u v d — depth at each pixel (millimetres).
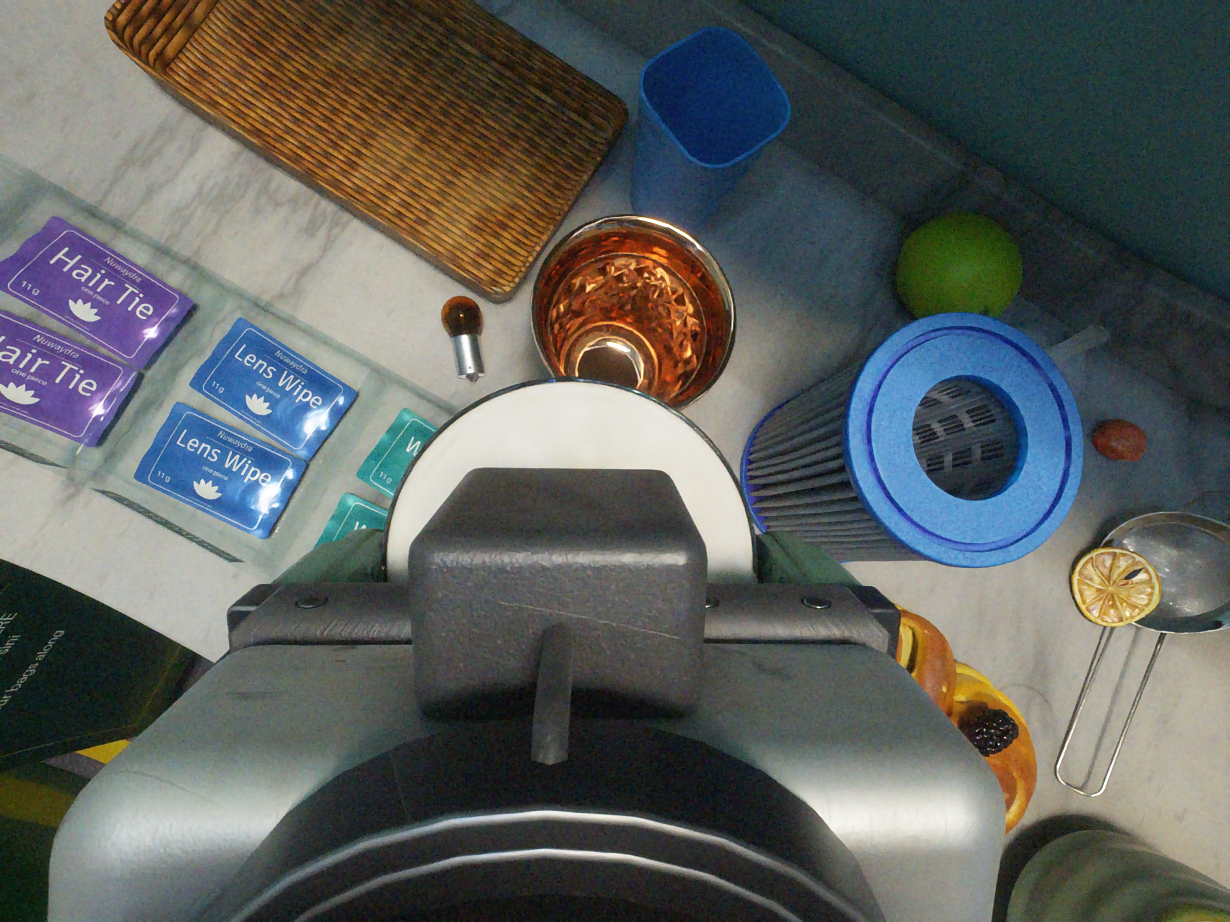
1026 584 427
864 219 437
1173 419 455
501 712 73
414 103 397
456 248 391
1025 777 364
